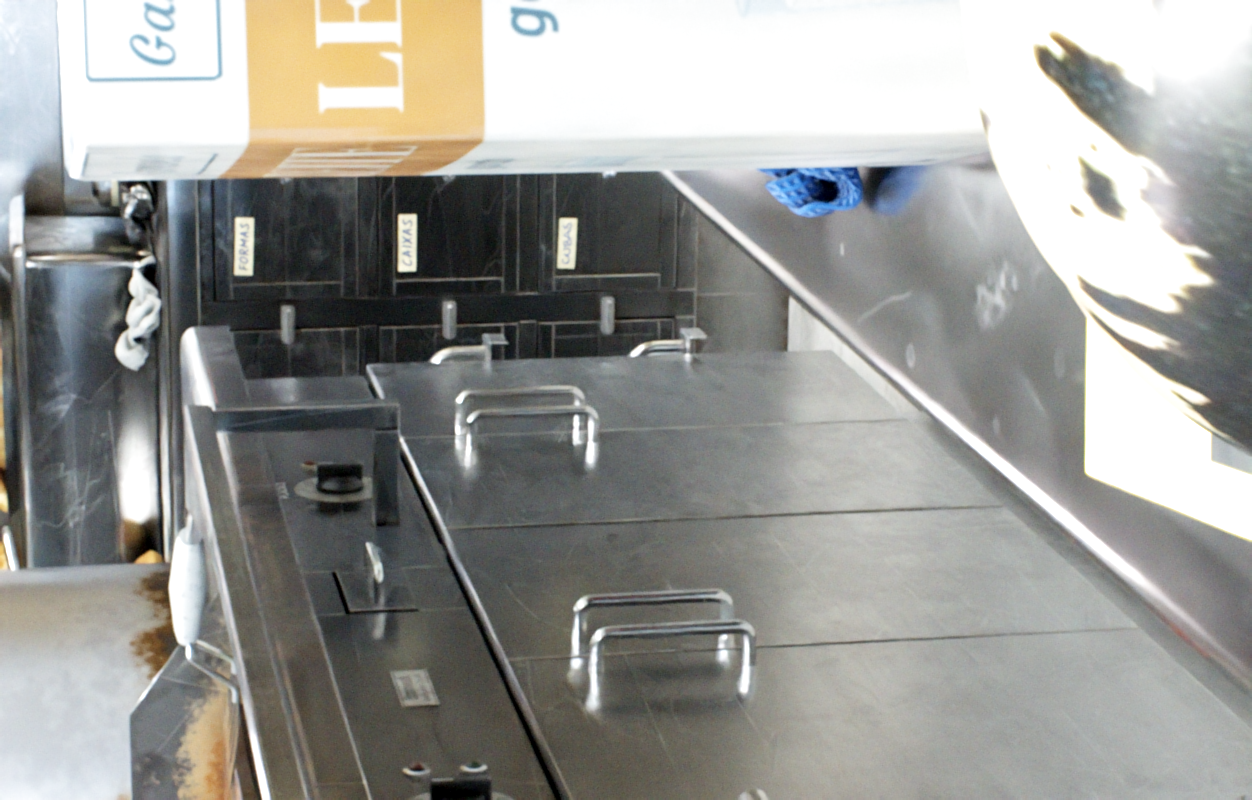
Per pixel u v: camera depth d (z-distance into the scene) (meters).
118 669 3.015
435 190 4.122
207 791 2.866
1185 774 2.272
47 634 3.040
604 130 0.472
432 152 0.484
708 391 3.372
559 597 2.655
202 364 3.250
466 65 0.466
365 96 0.464
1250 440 0.194
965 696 2.429
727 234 0.756
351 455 3.144
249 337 4.119
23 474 4.283
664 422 3.239
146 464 4.365
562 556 2.771
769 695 2.423
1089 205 0.170
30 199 4.604
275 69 0.461
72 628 3.050
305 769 2.119
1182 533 0.457
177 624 2.586
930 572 2.744
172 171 0.516
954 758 2.296
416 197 4.119
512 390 3.209
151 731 2.839
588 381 3.406
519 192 4.153
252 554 2.598
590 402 3.315
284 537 2.645
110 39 0.456
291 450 3.159
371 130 0.464
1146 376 0.194
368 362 4.166
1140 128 0.158
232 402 3.092
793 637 2.562
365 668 2.511
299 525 2.900
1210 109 0.153
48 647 3.025
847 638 2.562
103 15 0.455
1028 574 2.744
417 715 2.406
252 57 0.460
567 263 4.186
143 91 0.457
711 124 0.475
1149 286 0.175
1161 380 0.192
